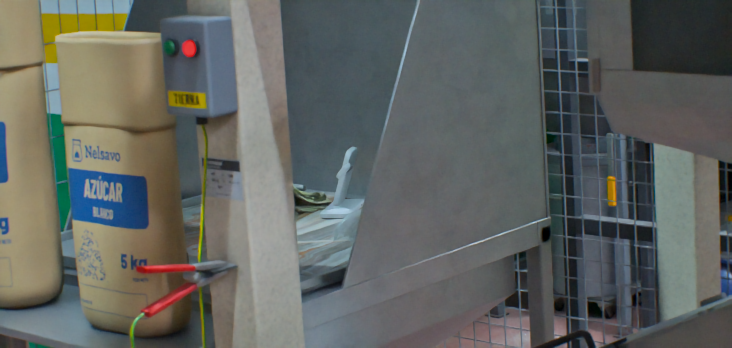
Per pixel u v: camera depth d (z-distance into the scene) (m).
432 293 3.312
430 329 3.346
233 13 2.452
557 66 4.100
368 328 3.180
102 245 2.888
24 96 3.023
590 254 6.052
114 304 2.889
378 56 3.711
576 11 5.755
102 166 2.873
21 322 3.025
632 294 5.881
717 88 2.411
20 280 3.083
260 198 2.522
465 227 3.291
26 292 3.090
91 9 4.819
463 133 3.263
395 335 3.240
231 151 2.505
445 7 3.193
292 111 3.917
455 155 3.250
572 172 4.129
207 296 3.049
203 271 2.519
